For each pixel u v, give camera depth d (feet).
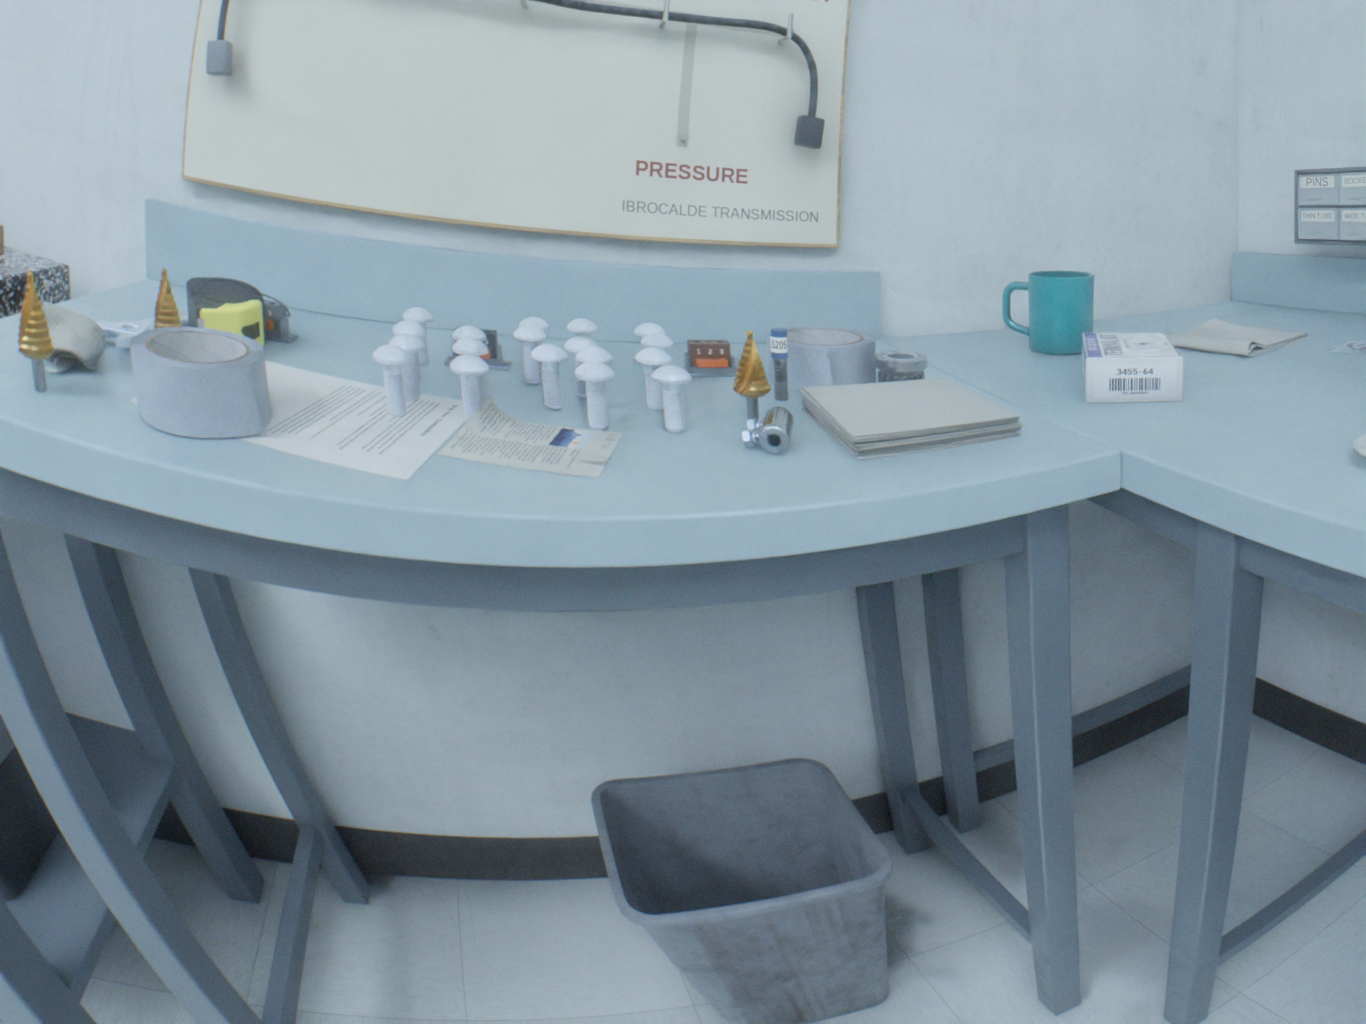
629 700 1.871
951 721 2.554
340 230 1.656
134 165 1.017
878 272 2.985
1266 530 1.356
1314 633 3.449
